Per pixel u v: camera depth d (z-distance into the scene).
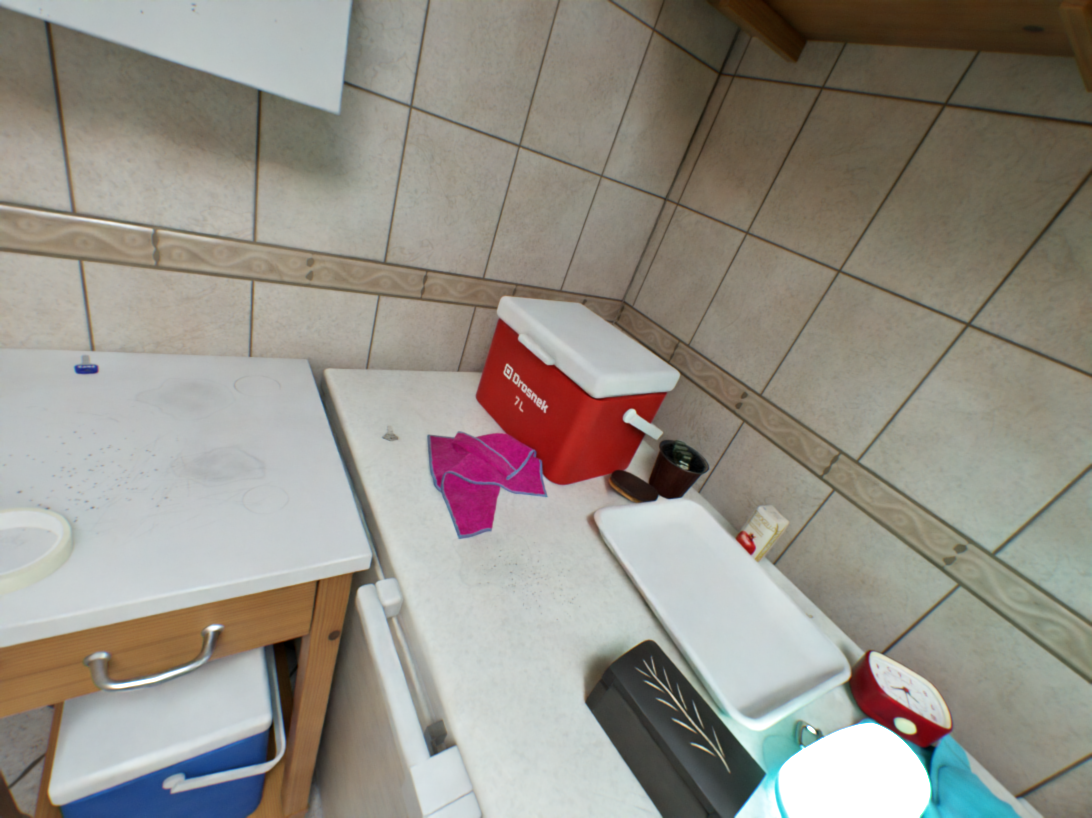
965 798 0.529
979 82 0.675
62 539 0.460
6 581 0.418
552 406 0.799
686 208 1.083
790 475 0.901
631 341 0.903
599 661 0.562
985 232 0.673
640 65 0.911
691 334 1.076
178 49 0.509
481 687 0.492
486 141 0.847
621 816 0.435
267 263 0.785
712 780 0.415
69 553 0.466
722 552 0.802
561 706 0.502
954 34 0.653
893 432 0.767
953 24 0.631
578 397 0.751
